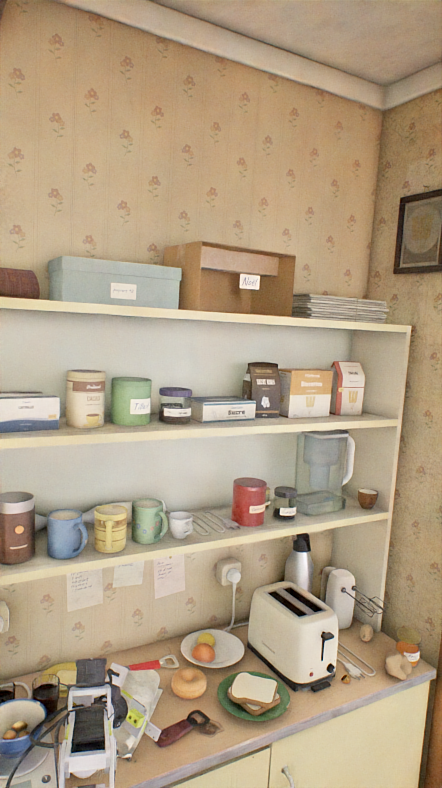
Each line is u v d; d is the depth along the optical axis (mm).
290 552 1891
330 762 1465
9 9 1251
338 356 1859
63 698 1403
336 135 1743
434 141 1646
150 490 1581
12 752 1144
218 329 1617
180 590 1688
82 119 1361
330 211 1773
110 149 1404
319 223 1759
